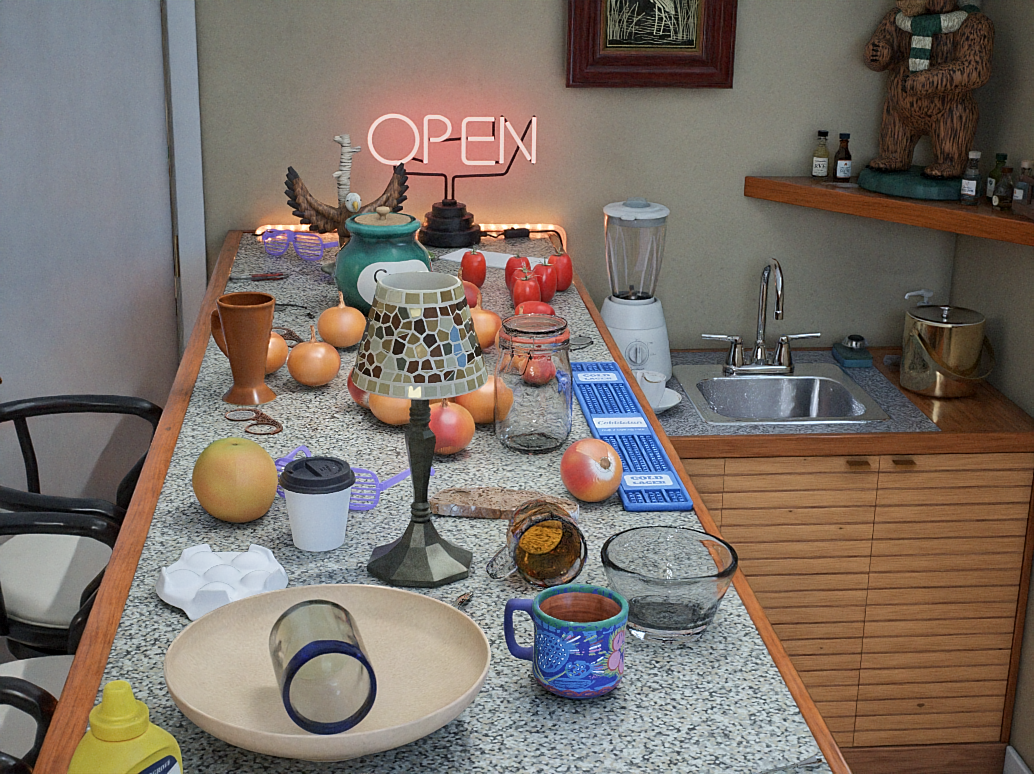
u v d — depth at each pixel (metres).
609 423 2.186
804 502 3.053
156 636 1.576
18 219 2.883
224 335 2.250
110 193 3.128
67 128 2.978
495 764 1.361
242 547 1.788
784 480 3.034
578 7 3.221
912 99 3.208
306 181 3.343
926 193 3.210
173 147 3.283
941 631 3.172
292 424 2.189
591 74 3.266
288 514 1.788
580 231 3.437
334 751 1.263
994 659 3.205
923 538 3.104
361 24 3.254
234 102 3.277
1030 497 3.101
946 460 3.055
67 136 2.981
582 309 2.801
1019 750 3.220
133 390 3.290
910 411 3.154
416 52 3.283
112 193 3.134
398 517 1.879
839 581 3.114
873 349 3.566
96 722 1.086
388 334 1.615
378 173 3.353
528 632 1.599
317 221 2.930
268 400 2.276
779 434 3.005
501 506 1.885
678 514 1.904
